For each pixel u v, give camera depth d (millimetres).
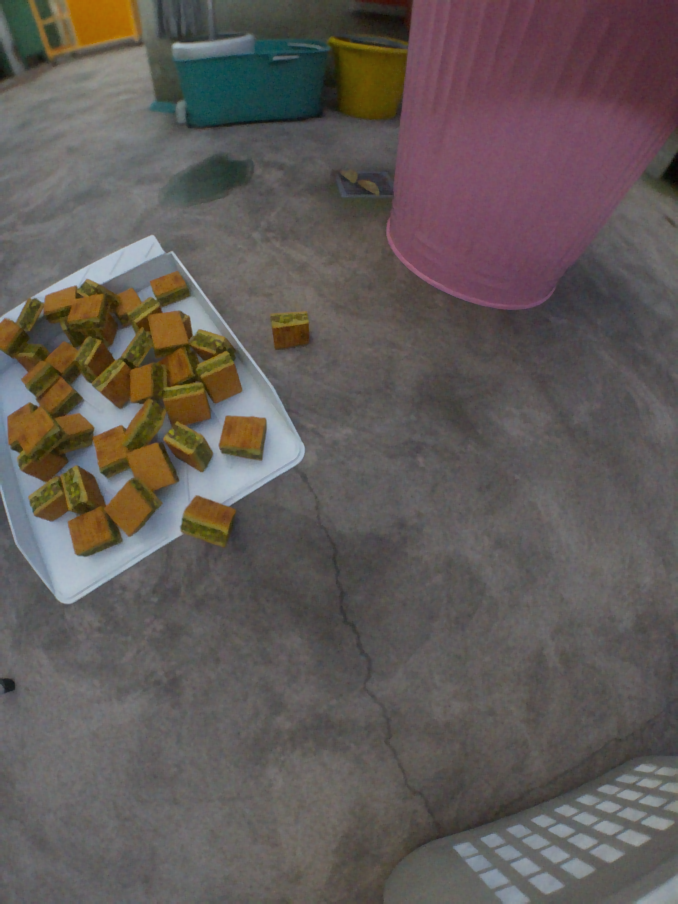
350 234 713
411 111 438
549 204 434
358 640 438
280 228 708
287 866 319
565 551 496
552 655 440
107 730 366
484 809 359
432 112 400
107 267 561
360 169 835
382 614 452
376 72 826
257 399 546
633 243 861
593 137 317
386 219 745
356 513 497
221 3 742
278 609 445
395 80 863
